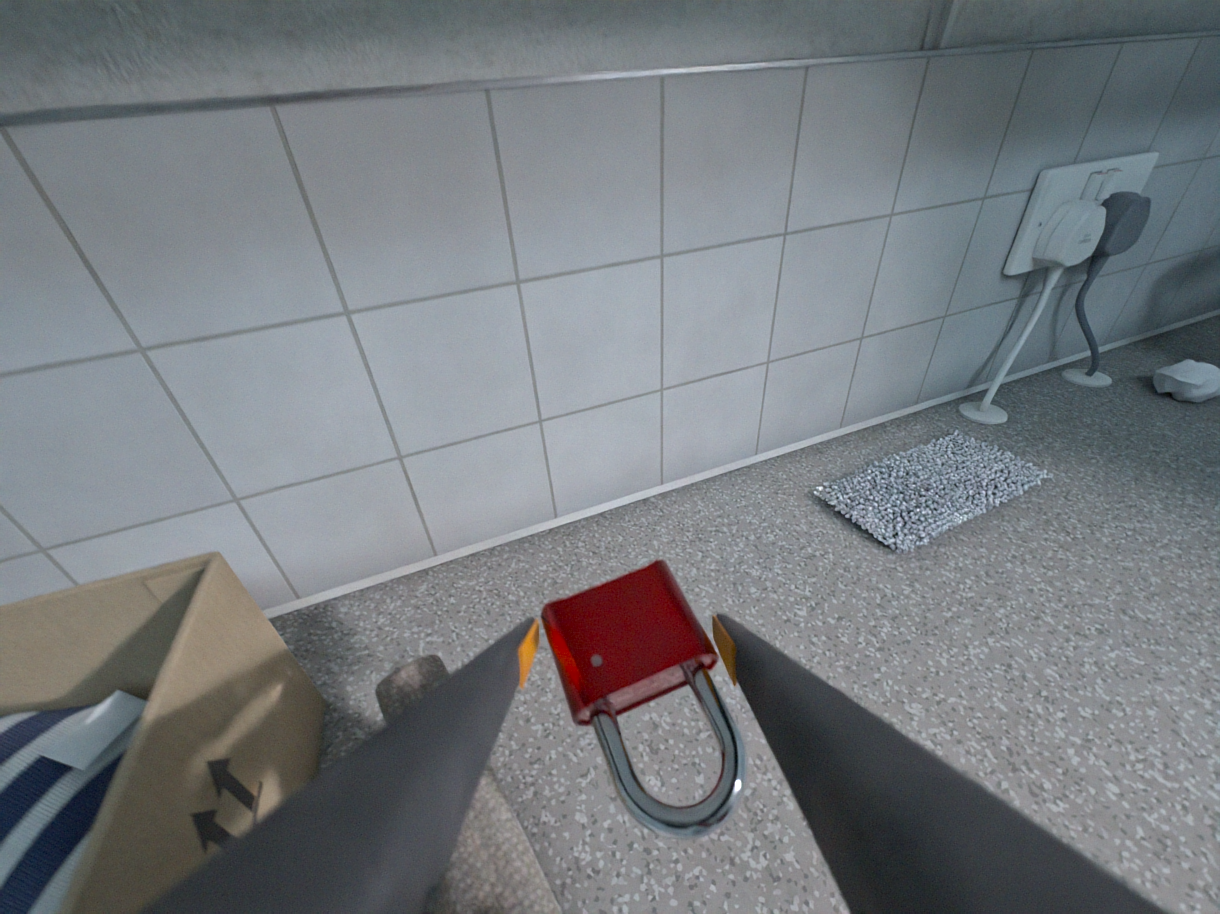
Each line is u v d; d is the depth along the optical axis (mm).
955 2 318
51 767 174
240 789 201
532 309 320
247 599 243
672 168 307
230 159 231
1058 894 56
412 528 372
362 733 287
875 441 486
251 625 241
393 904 65
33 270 226
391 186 259
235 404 285
